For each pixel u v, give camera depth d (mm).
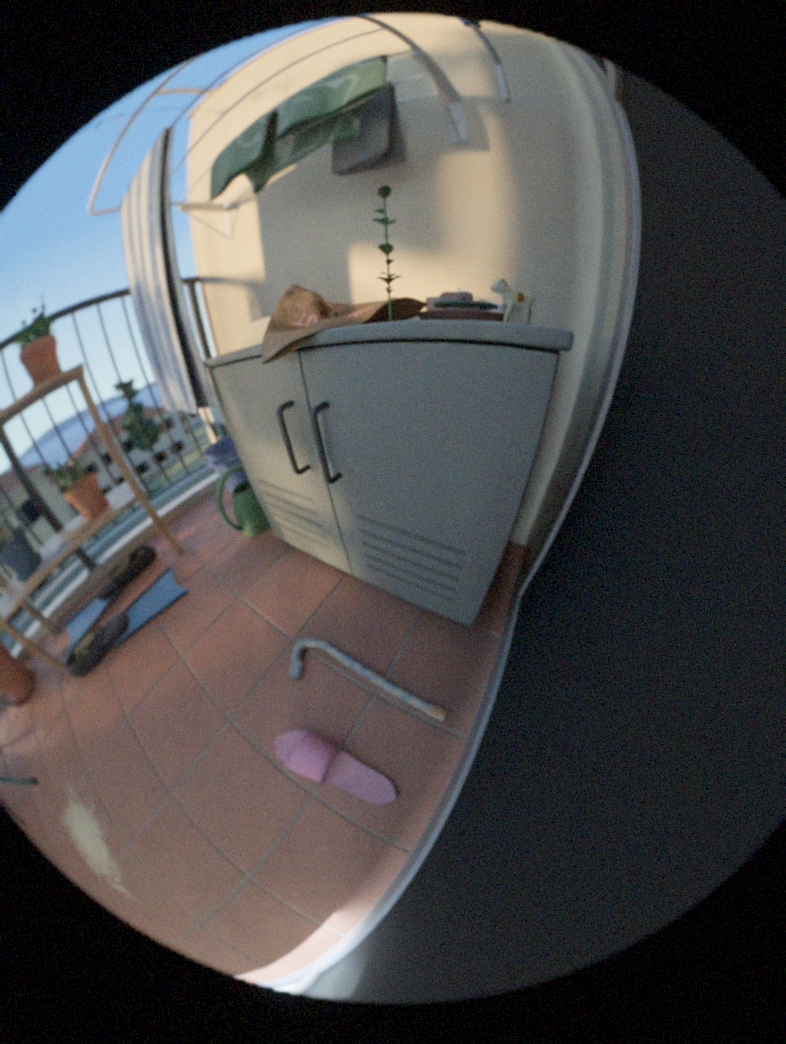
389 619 606
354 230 425
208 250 585
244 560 769
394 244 422
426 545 441
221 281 667
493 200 281
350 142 202
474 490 324
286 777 316
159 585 662
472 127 163
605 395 246
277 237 491
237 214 456
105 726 278
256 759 335
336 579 709
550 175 195
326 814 267
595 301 326
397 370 274
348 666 501
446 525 388
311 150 196
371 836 238
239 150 166
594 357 393
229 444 1123
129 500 578
